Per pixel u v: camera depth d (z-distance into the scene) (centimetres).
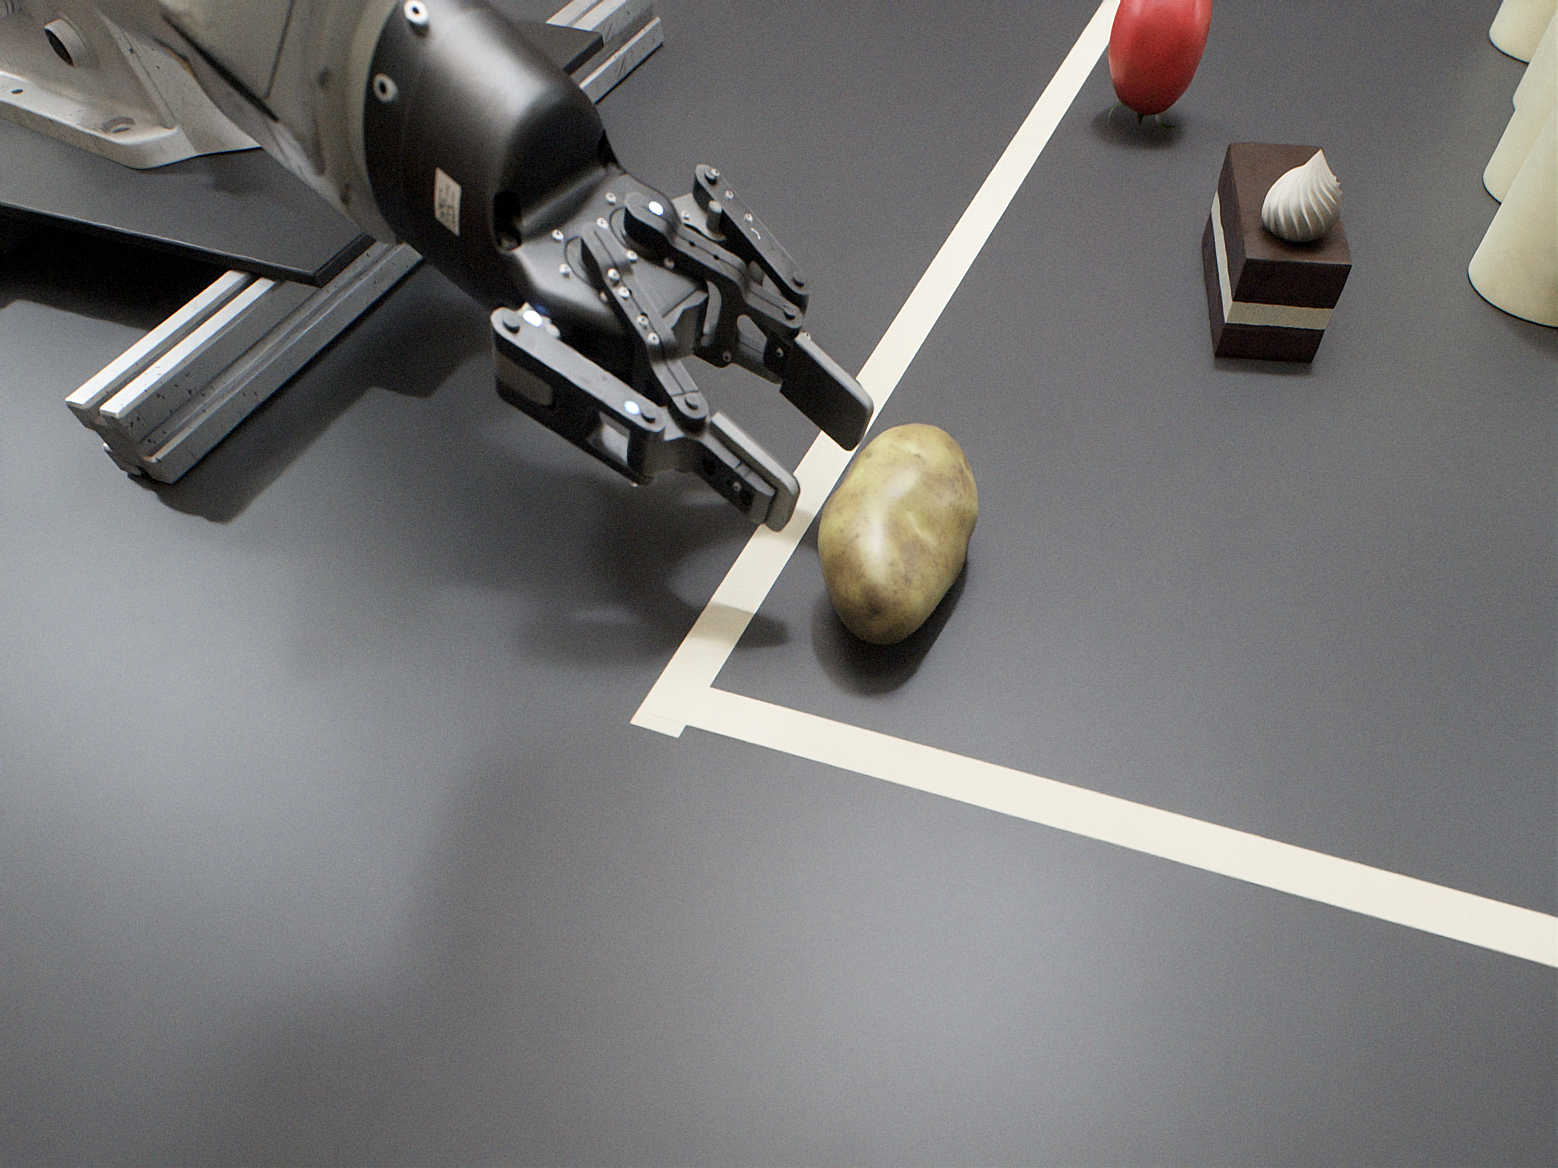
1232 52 57.4
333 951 27.8
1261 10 60.4
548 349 26.8
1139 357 42.4
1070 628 34.4
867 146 51.1
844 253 46.1
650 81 54.3
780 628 34.2
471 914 28.4
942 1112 25.8
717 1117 25.6
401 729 31.7
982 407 40.5
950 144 51.4
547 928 28.2
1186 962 28.1
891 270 45.4
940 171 50.0
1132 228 47.6
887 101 53.6
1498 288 44.3
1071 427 40.0
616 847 29.6
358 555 35.6
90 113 41.8
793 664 33.4
